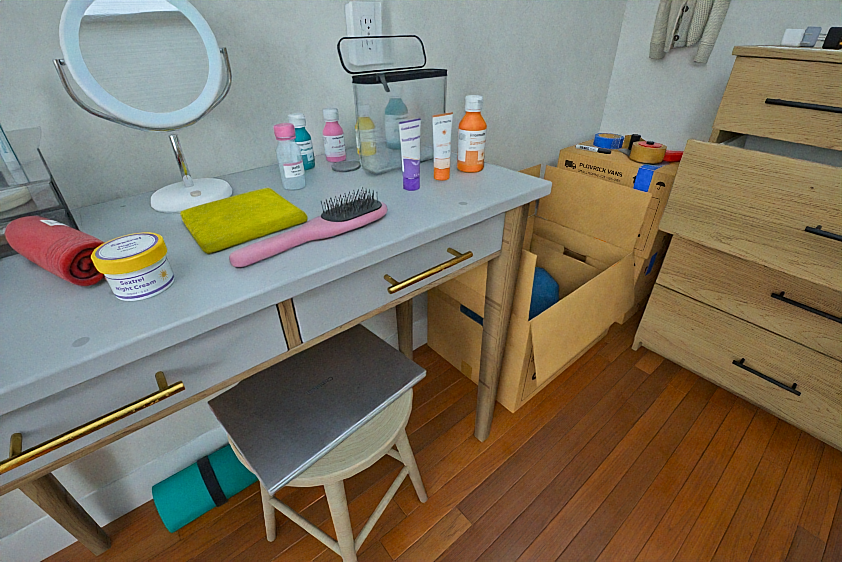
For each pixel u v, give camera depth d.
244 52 0.705
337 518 0.644
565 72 1.328
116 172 0.657
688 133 1.389
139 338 0.354
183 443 0.969
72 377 0.329
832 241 0.748
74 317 0.378
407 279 0.563
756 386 1.095
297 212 0.548
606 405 1.191
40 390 0.317
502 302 0.816
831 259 0.759
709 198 0.894
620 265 1.227
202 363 0.447
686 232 0.960
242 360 0.481
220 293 0.411
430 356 1.384
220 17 0.659
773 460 1.020
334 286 0.526
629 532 0.883
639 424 1.131
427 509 0.939
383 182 0.700
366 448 0.587
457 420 1.156
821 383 0.968
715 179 0.872
